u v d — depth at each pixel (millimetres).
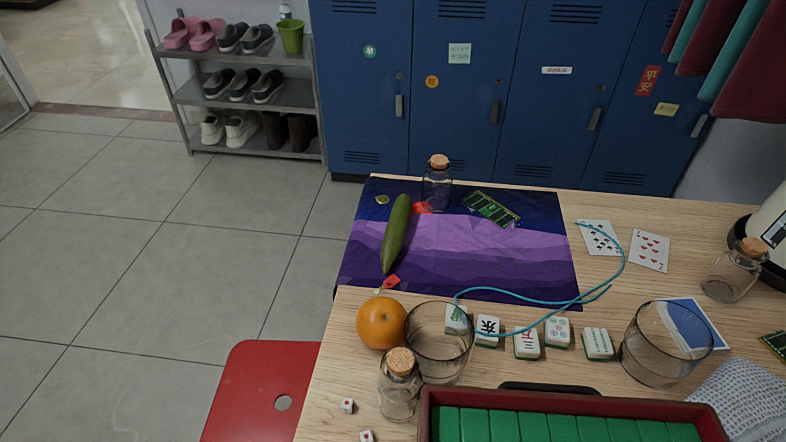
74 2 4093
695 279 689
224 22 1986
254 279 1646
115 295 1592
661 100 1565
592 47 1479
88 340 1456
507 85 1608
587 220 786
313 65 1824
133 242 1790
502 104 1660
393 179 877
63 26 3627
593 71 1531
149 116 2534
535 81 1583
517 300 658
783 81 750
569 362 584
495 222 779
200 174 2128
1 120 2395
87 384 1343
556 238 753
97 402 1302
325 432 518
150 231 1837
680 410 450
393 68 1625
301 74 2183
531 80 1583
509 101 1648
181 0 2022
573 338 611
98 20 3732
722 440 423
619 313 642
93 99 2692
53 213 1921
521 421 460
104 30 3558
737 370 539
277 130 2103
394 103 1719
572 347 601
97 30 3558
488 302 656
